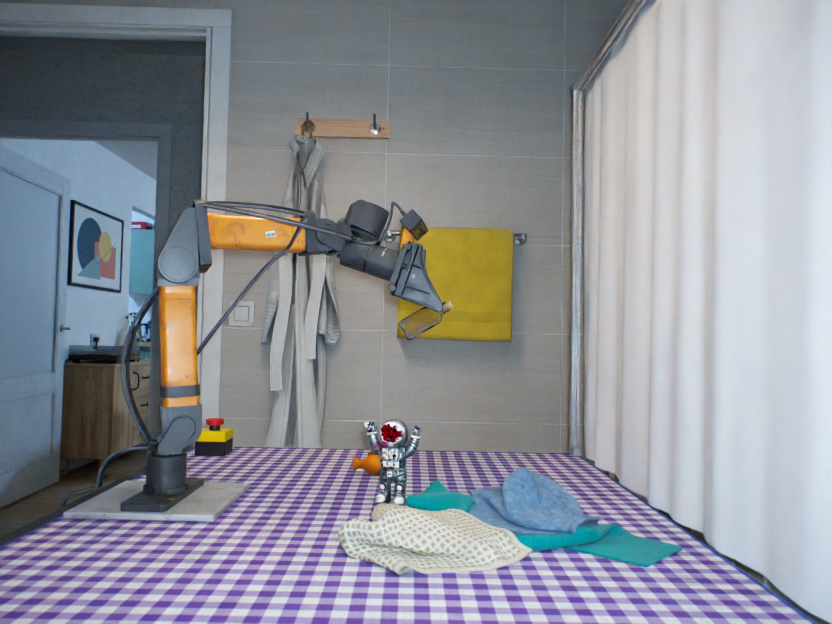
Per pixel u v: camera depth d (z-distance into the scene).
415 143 2.309
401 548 0.857
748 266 0.864
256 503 1.120
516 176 2.311
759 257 0.844
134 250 7.625
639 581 0.793
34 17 2.289
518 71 2.325
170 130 3.588
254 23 2.314
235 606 0.697
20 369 4.105
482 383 2.281
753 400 0.850
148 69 3.611
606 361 1.469
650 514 1.100
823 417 0.699
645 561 0.852
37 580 0.758
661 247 1.149
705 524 0.968
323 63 2.314
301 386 2.093
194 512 1.017
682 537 0.975
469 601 0.723
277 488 1.231
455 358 2.283
